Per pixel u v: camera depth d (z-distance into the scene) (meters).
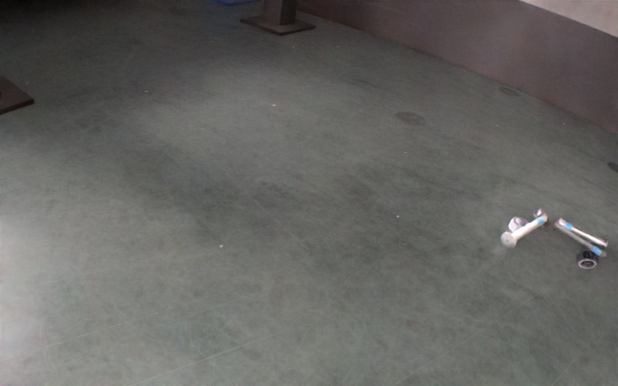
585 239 0.362
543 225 0.371
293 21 0.749
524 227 0.355
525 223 0.369
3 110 0.409
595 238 0.358
